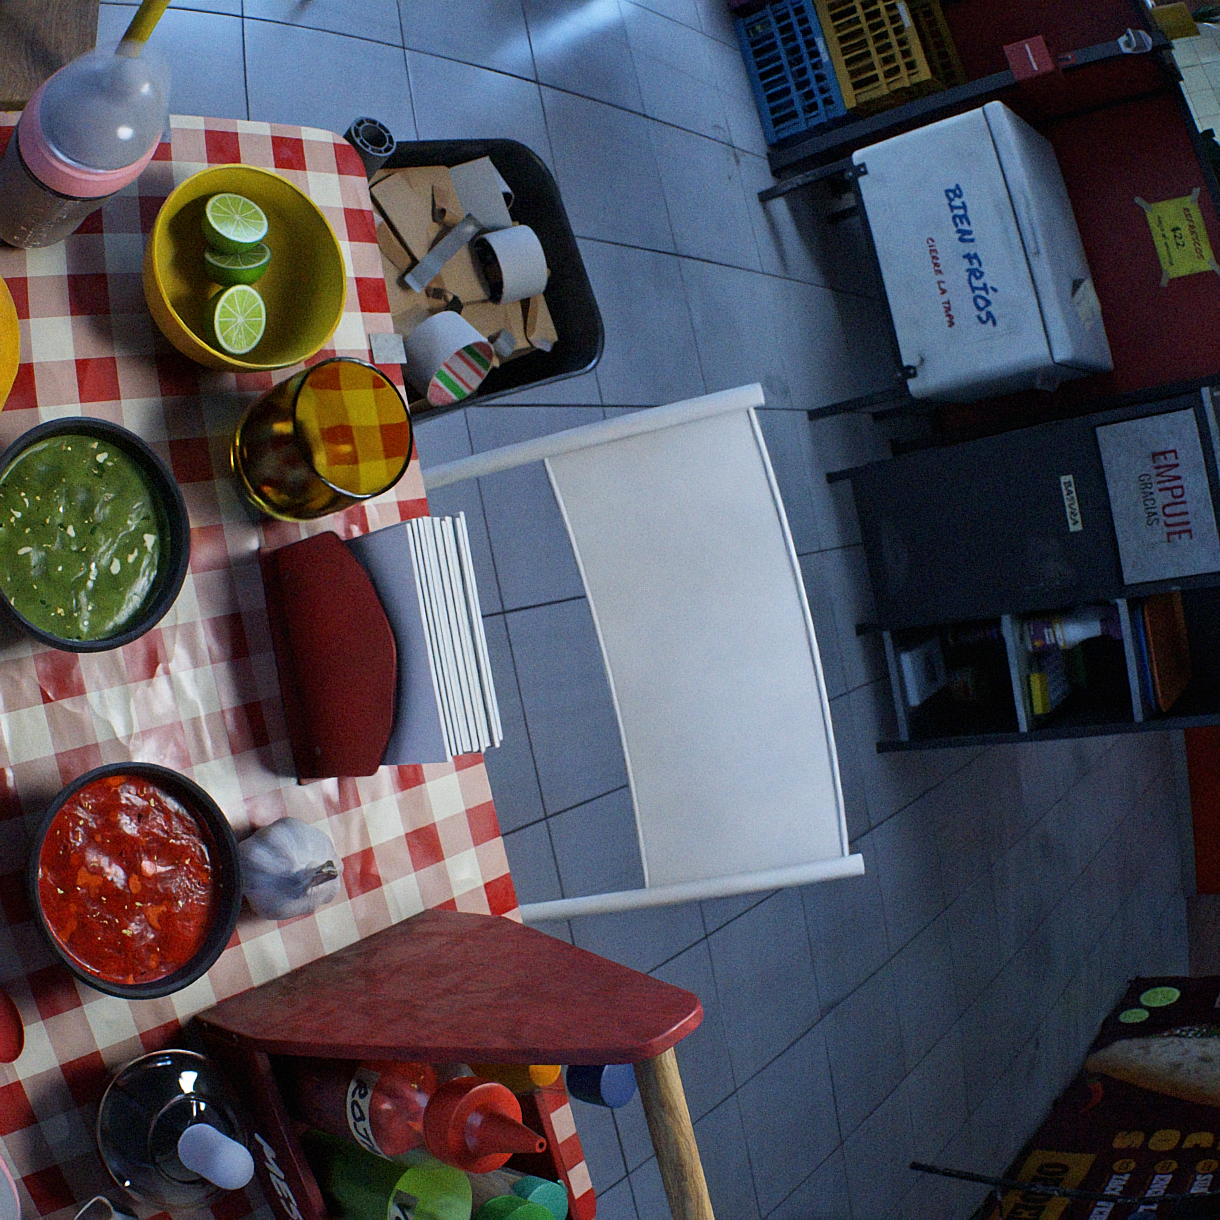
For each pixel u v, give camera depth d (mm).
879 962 2513
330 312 579
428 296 1038
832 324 2703
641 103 2184
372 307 657
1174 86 2133
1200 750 4995
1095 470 2129
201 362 529
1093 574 2170
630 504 891
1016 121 2124
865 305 2874
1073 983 3621
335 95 1545
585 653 1853
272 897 521
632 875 1877
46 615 434
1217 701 2217
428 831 647
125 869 450
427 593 527
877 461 2445
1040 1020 3336
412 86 1675
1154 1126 2995
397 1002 486
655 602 905
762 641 892
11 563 423
